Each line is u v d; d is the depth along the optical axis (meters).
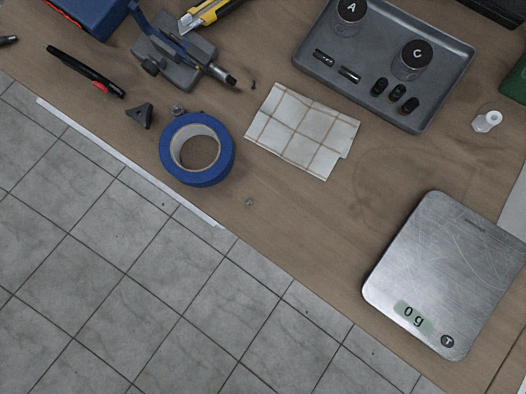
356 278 0.563
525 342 0.550
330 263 0.566
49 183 1.504
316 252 0.569
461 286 0.544
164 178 0.588
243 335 1.412
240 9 0.630
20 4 0.630
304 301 1.429
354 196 0.582
